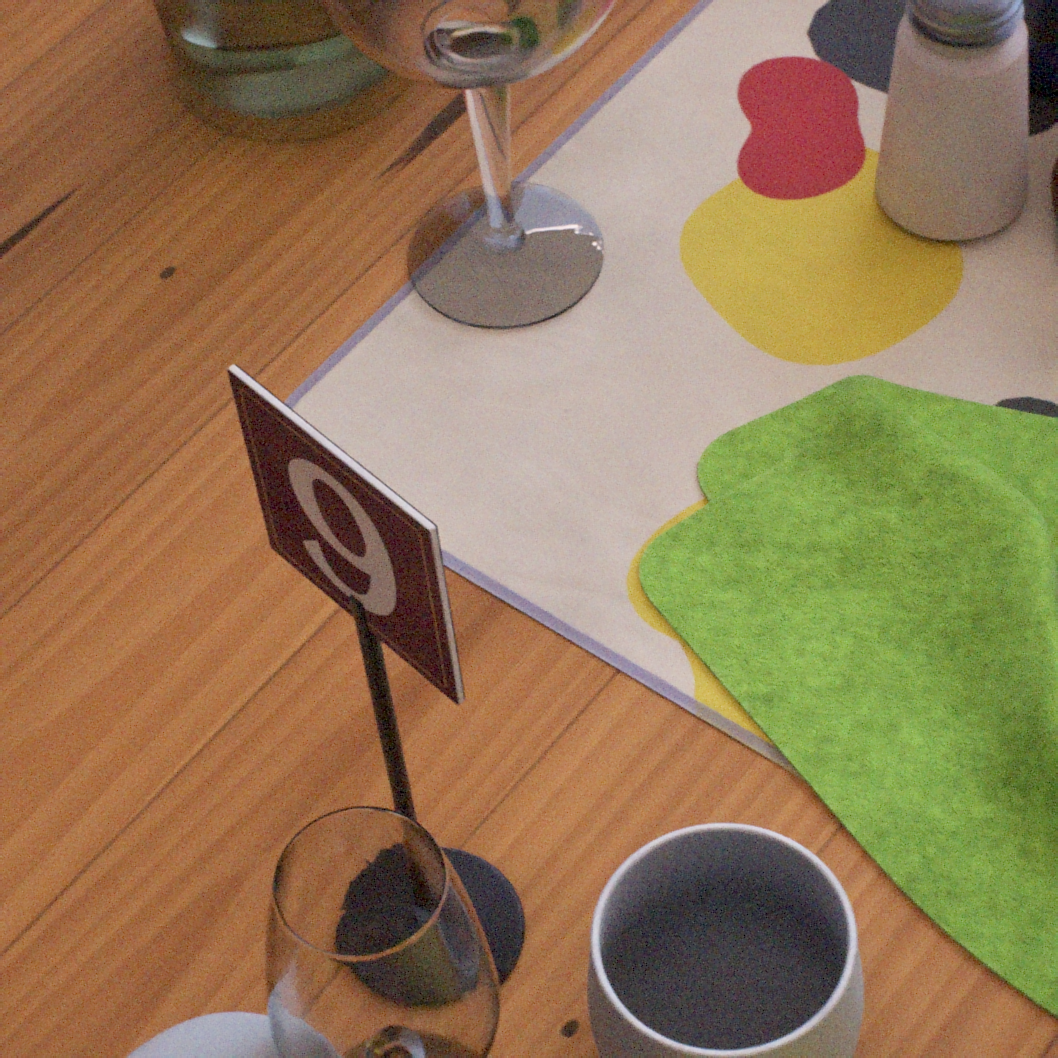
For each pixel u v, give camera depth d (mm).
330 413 990
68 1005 853
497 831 880
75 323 1027
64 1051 843
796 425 968
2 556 962
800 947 822
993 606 899
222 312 1025
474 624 930
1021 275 1006
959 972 837
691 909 825
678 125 1066
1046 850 857
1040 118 1054
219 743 908
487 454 973
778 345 994
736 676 906
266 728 910
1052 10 1013
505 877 865
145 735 912
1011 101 970
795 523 935
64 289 1038
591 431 976
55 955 864
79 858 885
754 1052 744
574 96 1081
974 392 974
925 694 896
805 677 903
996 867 855
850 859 864
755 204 1037
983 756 878
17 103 1102
